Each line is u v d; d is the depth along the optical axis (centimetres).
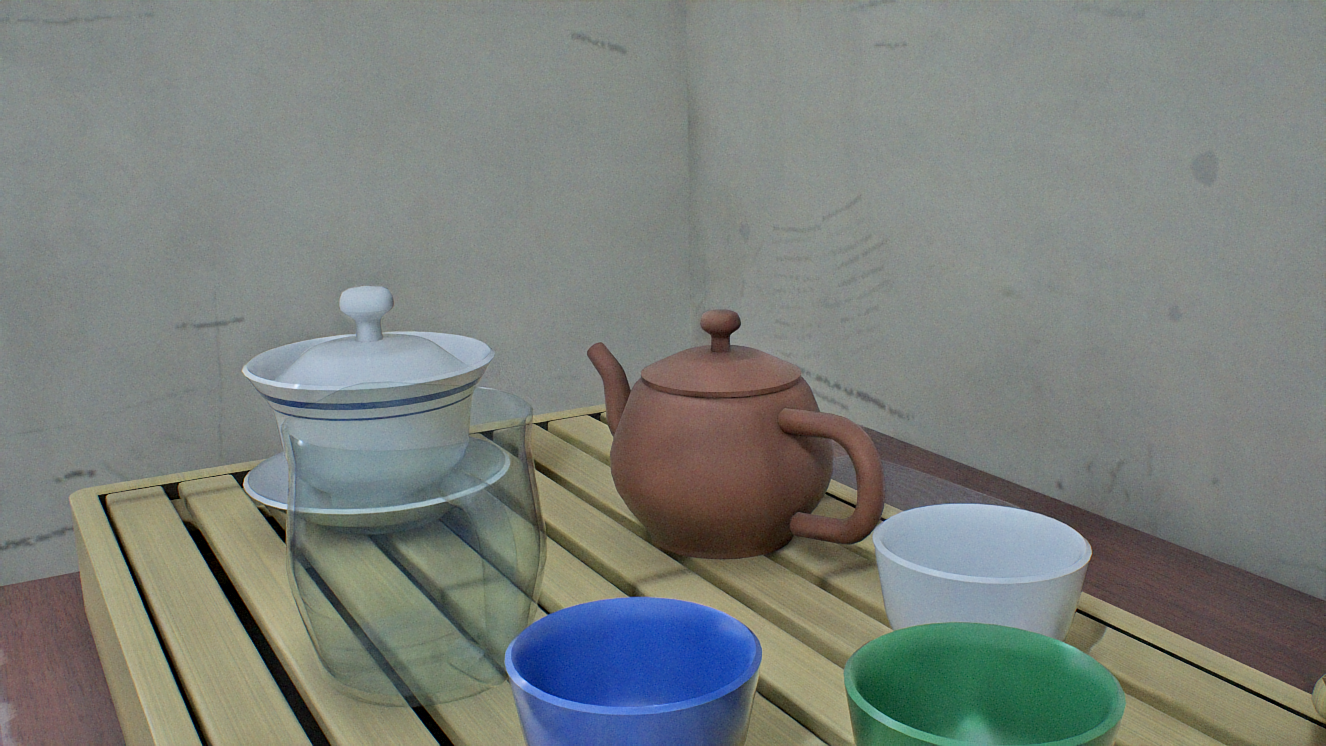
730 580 45.2
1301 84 57.7
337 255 93.0
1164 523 67.9
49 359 85.0
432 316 97.5
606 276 104.1
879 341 86.9
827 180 89.5
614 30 100.0
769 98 94.2
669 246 106.5
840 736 35.0
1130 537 64.0
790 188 93.5
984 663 31.8
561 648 33.0
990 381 78.0
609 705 33.7
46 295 84.1
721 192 101.8
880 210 84.9
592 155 101.3
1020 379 75.7
